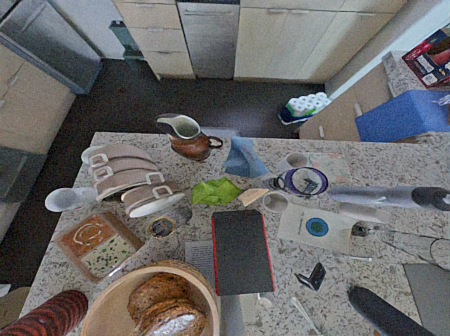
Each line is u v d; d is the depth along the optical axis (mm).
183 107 1598
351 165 443
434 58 530
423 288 341
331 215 391
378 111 651
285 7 993
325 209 398
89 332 230
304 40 1206
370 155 455
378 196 277
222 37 1205
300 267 352
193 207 394
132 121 1527
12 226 1175
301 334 311
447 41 553
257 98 1656
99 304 242
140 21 1109
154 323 224
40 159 1278
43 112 1306
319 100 1345
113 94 1642
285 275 346
